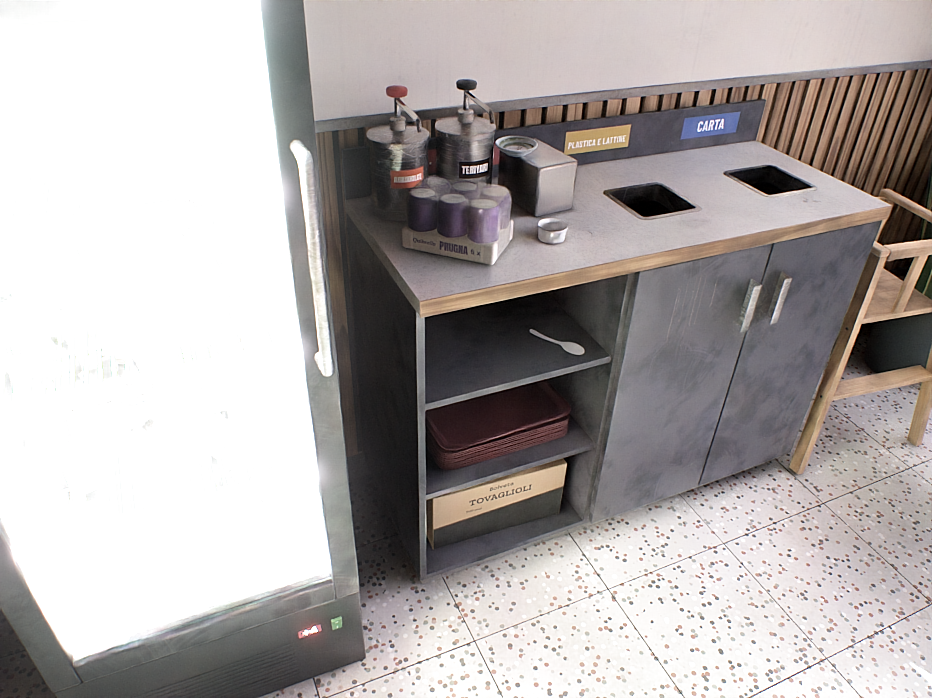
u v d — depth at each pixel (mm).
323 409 1232
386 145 1496
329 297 1114
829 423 2523
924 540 2099
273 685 1629
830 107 2200
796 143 2226
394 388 1658
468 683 1711
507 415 1819
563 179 1618
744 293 1715
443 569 1873
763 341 1858
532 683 1715
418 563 1833
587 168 1894
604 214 1663
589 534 2092
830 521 2153
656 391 1786
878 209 1744
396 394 1653
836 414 2564
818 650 1801
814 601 1920
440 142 1588
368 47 1542
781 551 2056
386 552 2020
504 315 1817
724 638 1825
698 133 2015
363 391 1992
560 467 1917
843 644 1816
